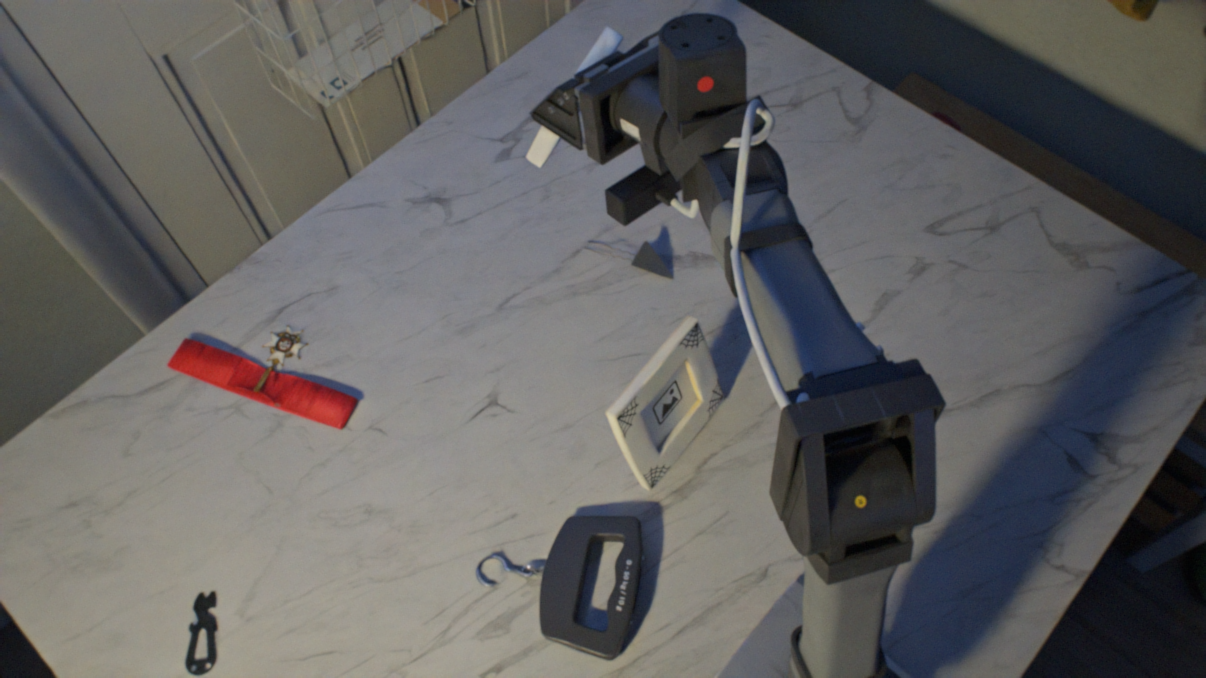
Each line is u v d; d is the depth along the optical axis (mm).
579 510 986
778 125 1244
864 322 1094
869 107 1258
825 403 534
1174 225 1529
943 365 1065
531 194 1192
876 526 578
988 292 1113
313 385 1053
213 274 1589
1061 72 1519
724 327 1093
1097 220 1162
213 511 990
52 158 1210
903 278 1124
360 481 1005
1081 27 1441
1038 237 1151
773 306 605
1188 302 1103
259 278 1134
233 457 1020
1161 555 1631
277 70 1437
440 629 928
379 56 1445
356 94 1592
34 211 1223
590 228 1165
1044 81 1554
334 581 952
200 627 928
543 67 1300
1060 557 956
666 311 1105
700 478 1002
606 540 963
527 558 962
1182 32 1336
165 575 957
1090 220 1163
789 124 1244
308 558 964
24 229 1254
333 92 1409
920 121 1245
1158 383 1051
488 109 1263
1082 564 952
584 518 963
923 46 1681
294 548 970
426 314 1106
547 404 1047
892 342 1081
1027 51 1538
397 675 907
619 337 1088
